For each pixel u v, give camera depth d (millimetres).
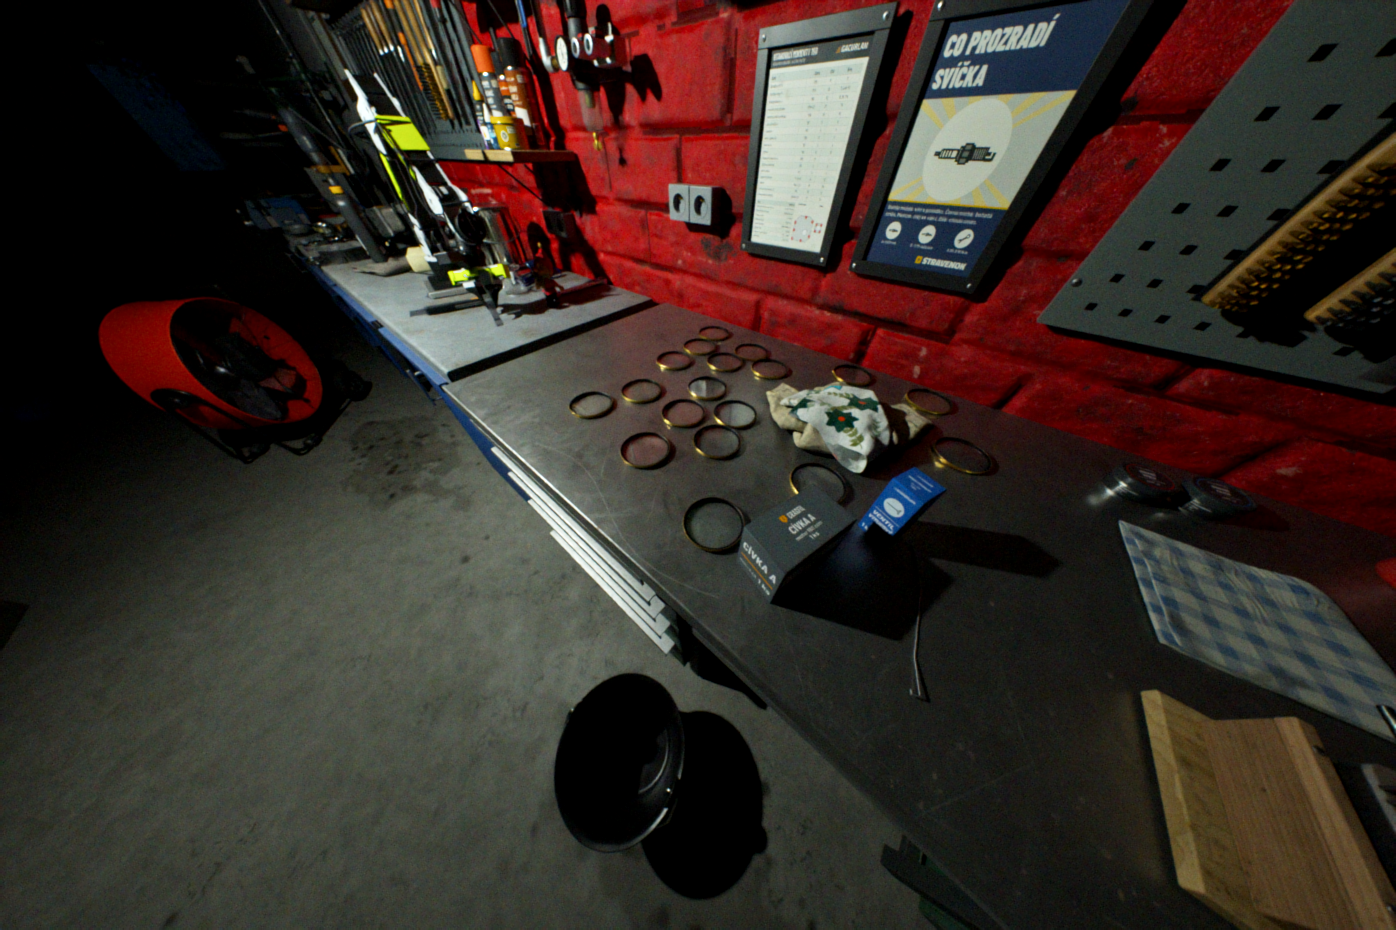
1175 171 360
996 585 354
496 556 1331
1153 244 413
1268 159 325
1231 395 436
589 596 1215
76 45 2410
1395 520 408
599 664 1055
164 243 3003
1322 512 442
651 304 1042
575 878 745
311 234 1749
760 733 933
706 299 923
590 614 1168
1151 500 426
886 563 372
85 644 1086
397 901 720
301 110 2350
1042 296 497
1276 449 441
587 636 1115
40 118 2422
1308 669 293
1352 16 273
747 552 332
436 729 934
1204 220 365
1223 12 314
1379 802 181
